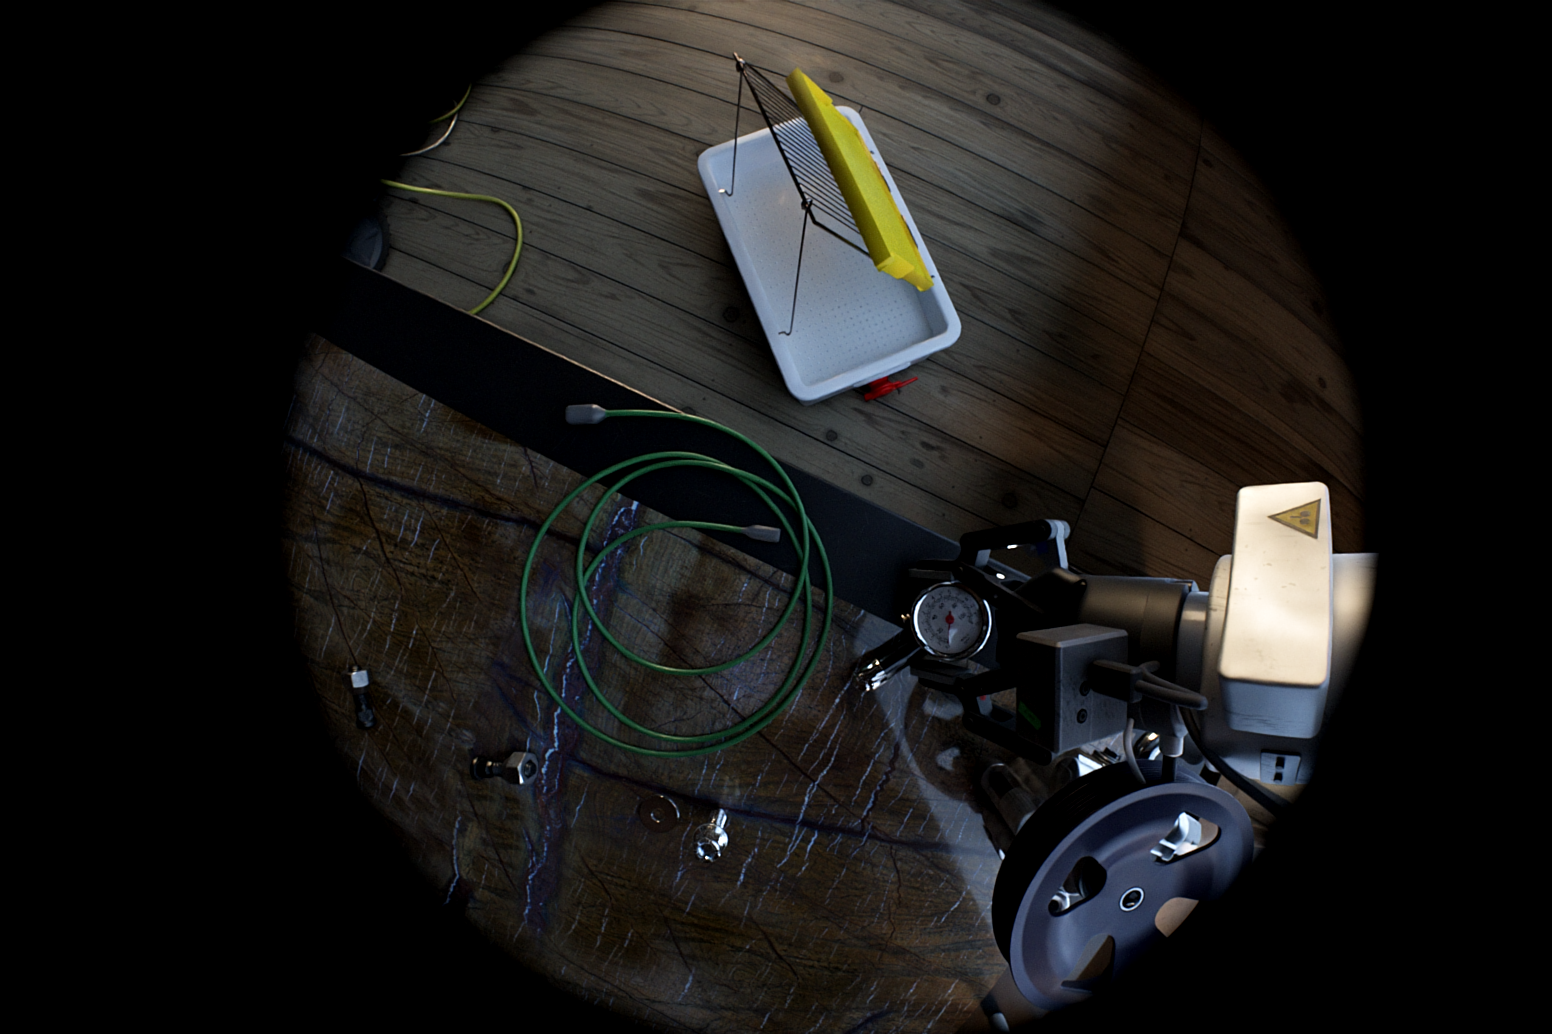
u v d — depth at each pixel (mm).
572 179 1124
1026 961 203
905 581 356
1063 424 1123
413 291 357
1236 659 143
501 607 344
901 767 346
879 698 348
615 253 1117
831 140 728
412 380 354
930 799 345
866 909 339
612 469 349
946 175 1149
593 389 357
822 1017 333
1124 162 1166
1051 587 256
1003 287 1137
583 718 341
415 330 356
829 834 342
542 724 340
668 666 345
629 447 355
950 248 1138
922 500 1105
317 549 341
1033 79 1173
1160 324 1143
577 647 340
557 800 338
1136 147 1171
